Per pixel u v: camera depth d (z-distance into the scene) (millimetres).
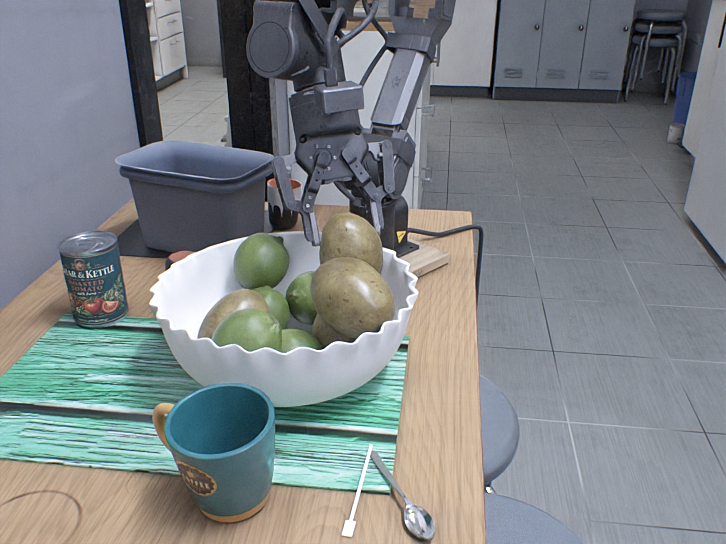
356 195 964
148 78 1330
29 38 974
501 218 3144
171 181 960
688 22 5124
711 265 2719
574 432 1826
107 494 611
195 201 975
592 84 5081
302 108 753
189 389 745
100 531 574
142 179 981
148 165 1053
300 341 693
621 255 2798
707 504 1602
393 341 687
